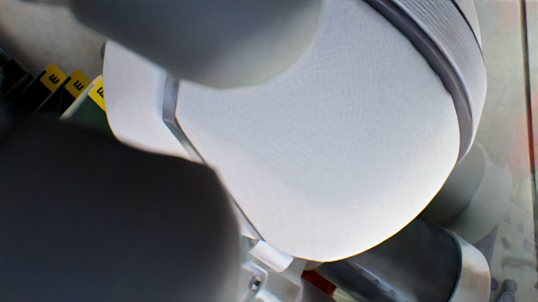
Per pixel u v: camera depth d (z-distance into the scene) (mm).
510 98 293
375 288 368
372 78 141
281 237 176
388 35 145
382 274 366
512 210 388
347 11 142
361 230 155
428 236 392
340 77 138
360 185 144
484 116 317
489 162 353
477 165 363
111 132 403
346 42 140
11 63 403
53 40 455
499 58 273
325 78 136
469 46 166
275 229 171
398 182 151
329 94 136
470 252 407
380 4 147
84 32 481
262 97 135
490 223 420
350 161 140
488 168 359
